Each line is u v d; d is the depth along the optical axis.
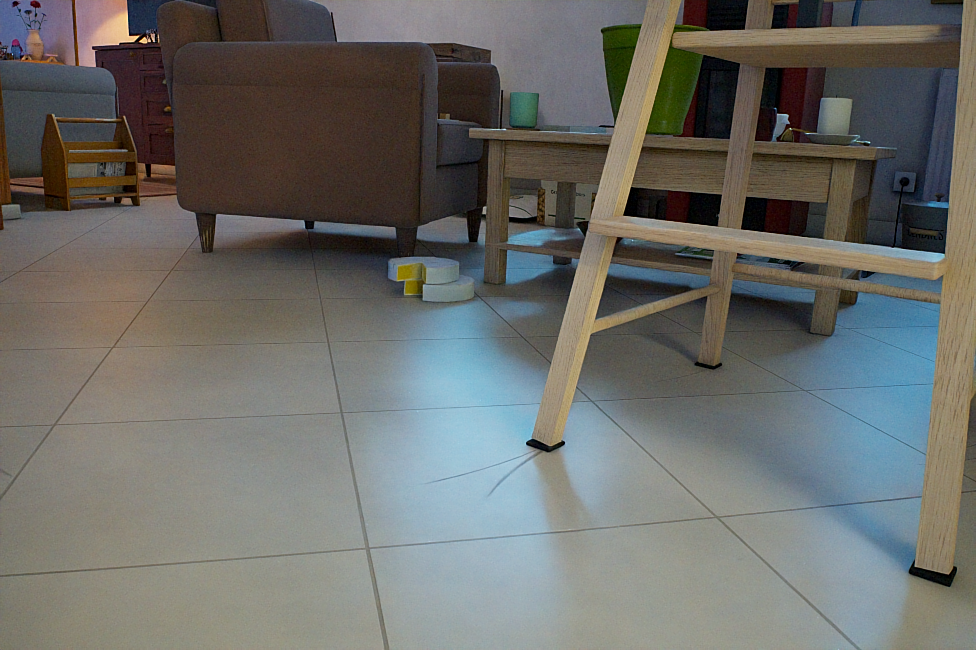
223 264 2.342
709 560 0.813
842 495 0.973
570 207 2.523
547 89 4.099
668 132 2.158
